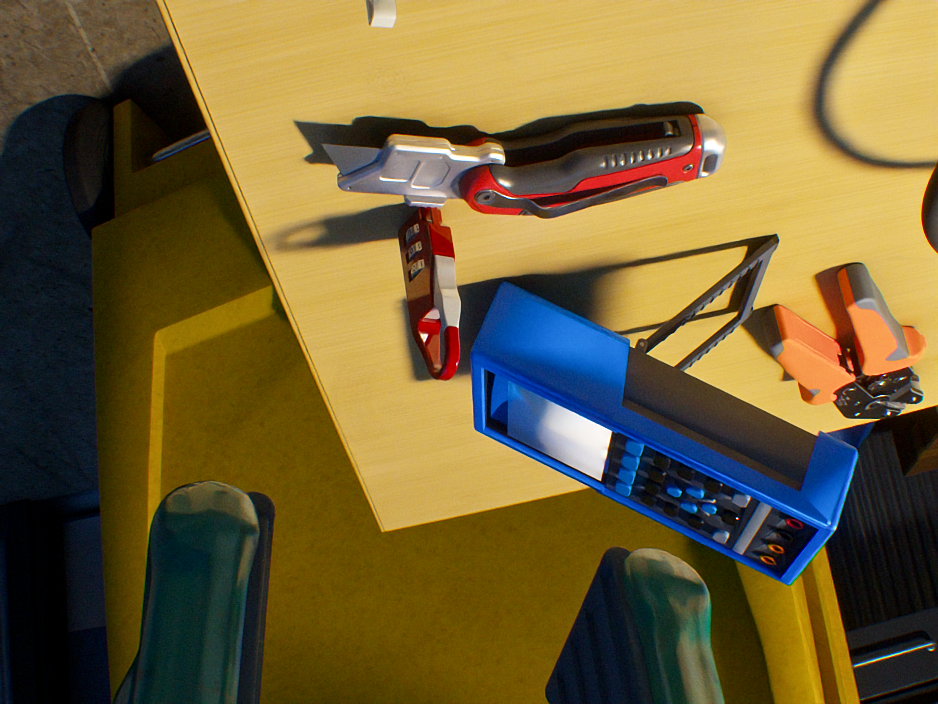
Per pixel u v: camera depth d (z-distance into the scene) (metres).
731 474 0.534
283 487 1.314
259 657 0.118
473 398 0.600
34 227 1.857
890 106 0.502
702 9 0.424
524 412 0.592
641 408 0.549
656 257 0.583
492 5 0.402
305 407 1.336
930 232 0.483
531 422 0.598
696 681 0.128
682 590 0.136
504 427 0.622
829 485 0.531
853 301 0.624
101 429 1.401
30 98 1.592
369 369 0.629
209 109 0.420
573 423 0.573
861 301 0.623
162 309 1.424
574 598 1.164
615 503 1.180
